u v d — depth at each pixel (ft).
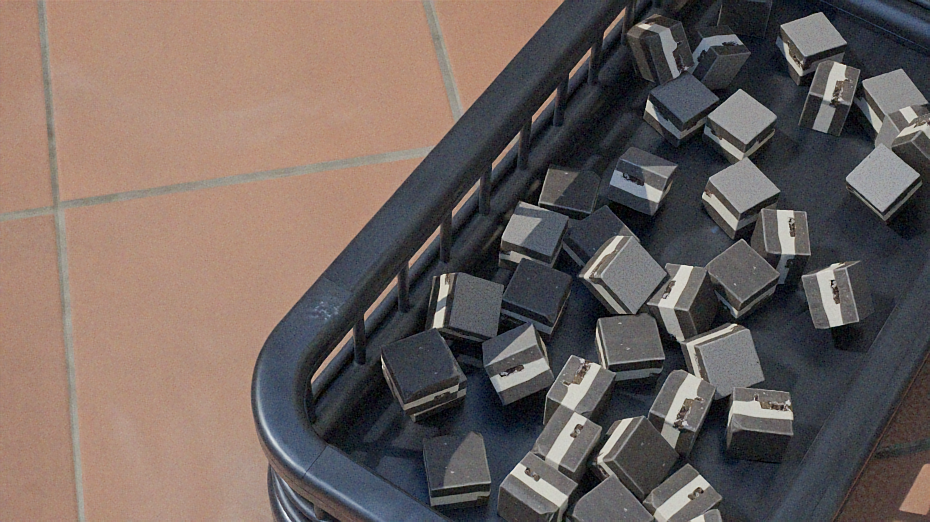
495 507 2.417
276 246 2.740
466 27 3.066
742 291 2.573
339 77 2.980
